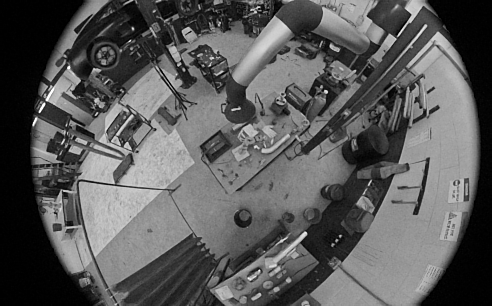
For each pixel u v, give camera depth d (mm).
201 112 2809
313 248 1367
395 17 259
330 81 1987
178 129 2672
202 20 3986
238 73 687
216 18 4281
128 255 1617
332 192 1804
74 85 1632
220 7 3260
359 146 1869
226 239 1922
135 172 2320
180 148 2511
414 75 1710
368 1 1425
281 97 1492
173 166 2377
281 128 1647
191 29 3861
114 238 1711
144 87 3327
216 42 4036
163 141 2577
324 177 2269
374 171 1410
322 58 3615
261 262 1094
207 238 1919
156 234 1880
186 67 2759
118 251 1606
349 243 973
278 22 427
